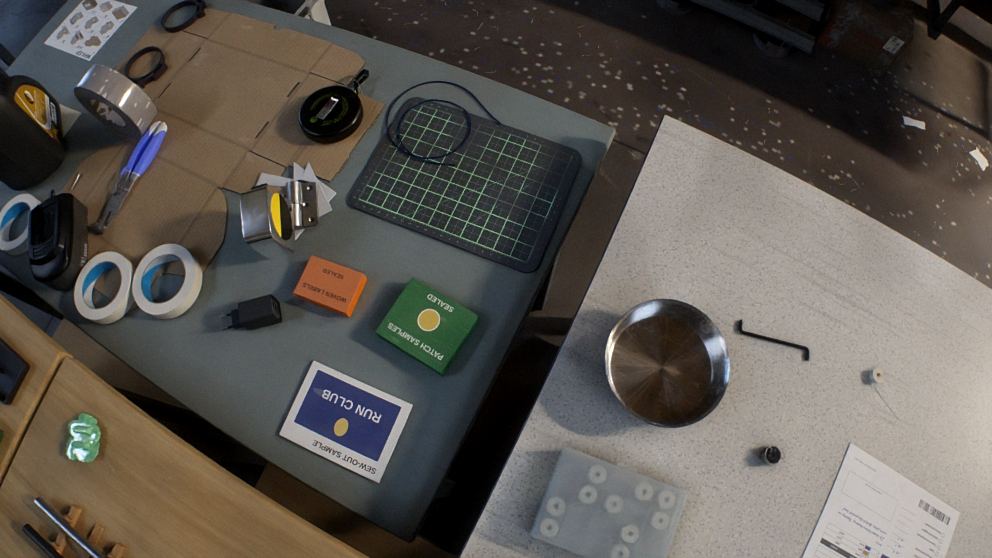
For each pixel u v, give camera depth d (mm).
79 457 556
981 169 1798
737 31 1964
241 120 859
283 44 915
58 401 586
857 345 664
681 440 626
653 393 632
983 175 1789
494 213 803
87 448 556
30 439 568
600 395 643
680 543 587
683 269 696
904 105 1883
